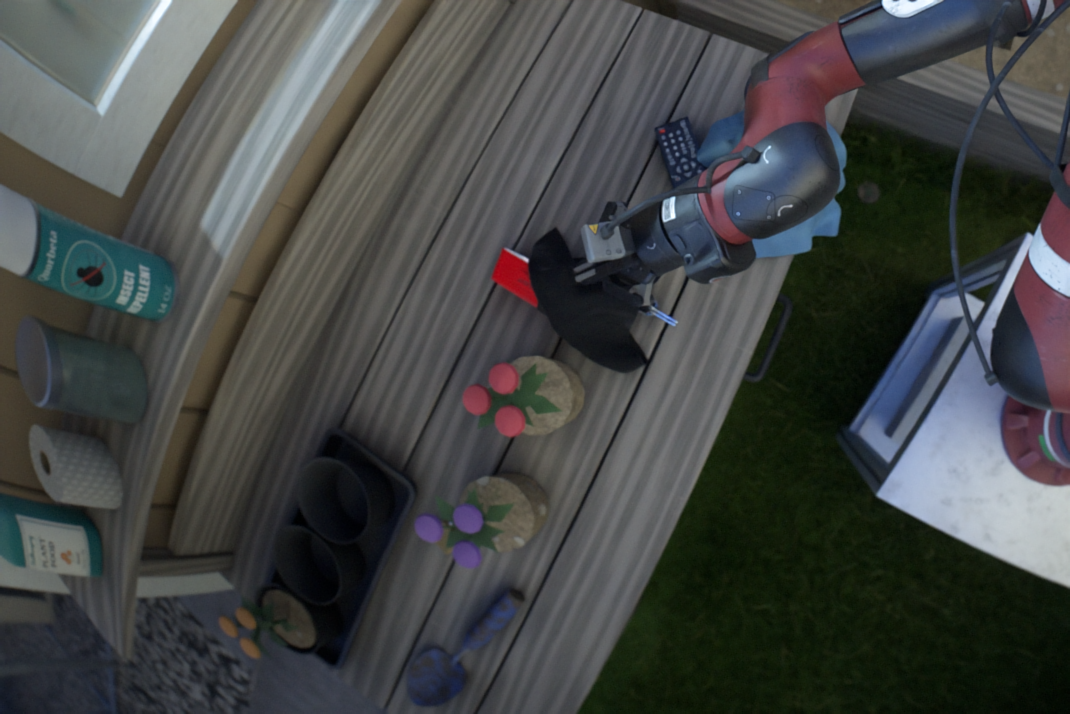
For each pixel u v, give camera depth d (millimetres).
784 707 912
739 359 729
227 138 483
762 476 1323
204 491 495
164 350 373
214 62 555
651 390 710
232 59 526
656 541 609
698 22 1605
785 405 1370
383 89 781
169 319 389
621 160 870
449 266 792
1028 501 716
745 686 979
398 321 749
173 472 490
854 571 1180
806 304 1548
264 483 601
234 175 464
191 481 481
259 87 510
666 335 747
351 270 779
